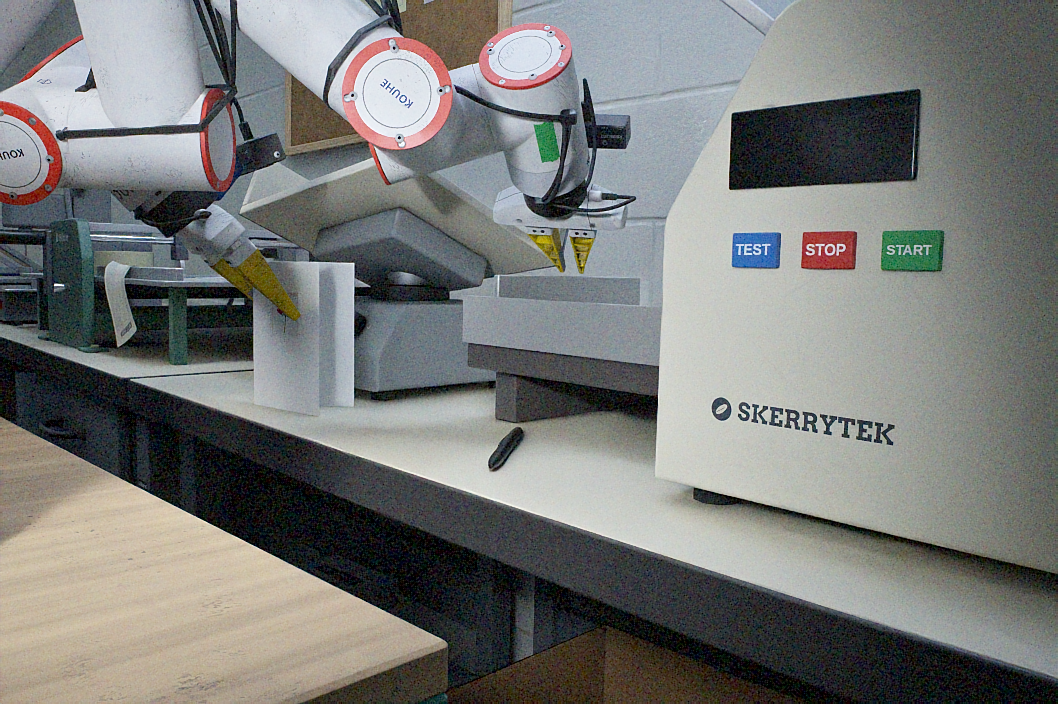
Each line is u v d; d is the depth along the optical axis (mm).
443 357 964
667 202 1394
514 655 1731
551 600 1476
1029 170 382
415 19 1854
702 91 1333
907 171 420
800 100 464
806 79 461
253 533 2606
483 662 1623
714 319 513
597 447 708
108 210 2436
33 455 457
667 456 544
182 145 624
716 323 512
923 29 413
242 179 2544
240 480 1311
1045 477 383
